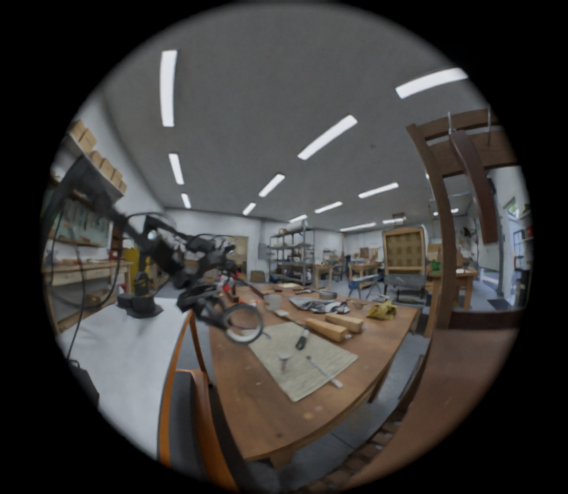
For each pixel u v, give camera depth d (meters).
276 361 0.314
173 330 0.344
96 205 0.079
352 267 4.553
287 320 0.623
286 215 6.289
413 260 1.516
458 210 2.784
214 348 0.340
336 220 6.797
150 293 0.448
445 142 0.116
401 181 2.571
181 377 0.432
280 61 0.573
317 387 0.209
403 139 1.343
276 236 4.970
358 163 2.346
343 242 9.138
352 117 1.226
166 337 0.289
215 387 0.650
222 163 2.453
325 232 8.869
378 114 1.085
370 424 0.268
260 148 2.128
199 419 0.236
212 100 0.981
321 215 6.121
